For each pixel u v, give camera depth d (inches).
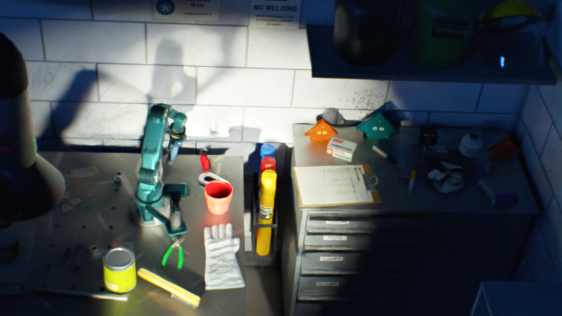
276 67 136.92
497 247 137.70
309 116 143.85
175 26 130.92
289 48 134.67
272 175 138.84
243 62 135.95
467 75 124.41
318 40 128.53
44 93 137.84
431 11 120.19
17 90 92.19
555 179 130.33
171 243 124.39
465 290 144.36
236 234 126.76
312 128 139.78
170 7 128.54
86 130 143.27
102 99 139.24
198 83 138.16
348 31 121.05
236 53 134.76
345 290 142.69
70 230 124.84
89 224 126.04
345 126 144.70
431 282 142.52
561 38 129.36
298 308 145.12
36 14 128.26
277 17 130.68
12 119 94.10
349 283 141.57
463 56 125.66
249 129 145.00
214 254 122.77
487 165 137.34
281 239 163.11
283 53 135.23
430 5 120.33
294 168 135.26
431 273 141.02
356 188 132.69
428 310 147.35
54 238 123.40
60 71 135.21
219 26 131.34
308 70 137.68
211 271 120.28
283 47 134.49
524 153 143.39
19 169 99.20
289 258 148.76
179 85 138.22
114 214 128.00
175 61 135.13
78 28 130.24
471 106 144.30
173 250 123.38
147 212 120.38
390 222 132.59
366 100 142.27
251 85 138.99
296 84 139.34
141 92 138.73
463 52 124.67
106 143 145.34
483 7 131.63
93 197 130.42
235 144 147.01
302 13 130.61
